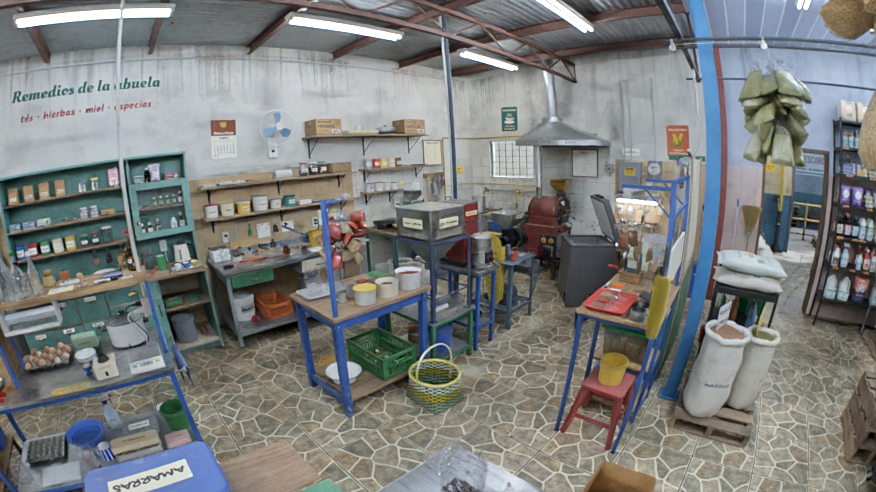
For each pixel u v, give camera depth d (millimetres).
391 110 4952
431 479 808
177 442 1615
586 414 2055
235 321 3257
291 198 3982
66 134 2566
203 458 310
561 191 4657
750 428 1293
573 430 1929
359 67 4501
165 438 1622
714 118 1550
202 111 3414
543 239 4714
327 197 4528
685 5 2054
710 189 1667
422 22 3059
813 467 788
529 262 3937
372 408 2411
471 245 3031
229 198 3759
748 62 2530
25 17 1347
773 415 1375
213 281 3683
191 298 3292
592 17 2747
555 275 4890
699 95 3161
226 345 3381
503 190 5758
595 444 1756
